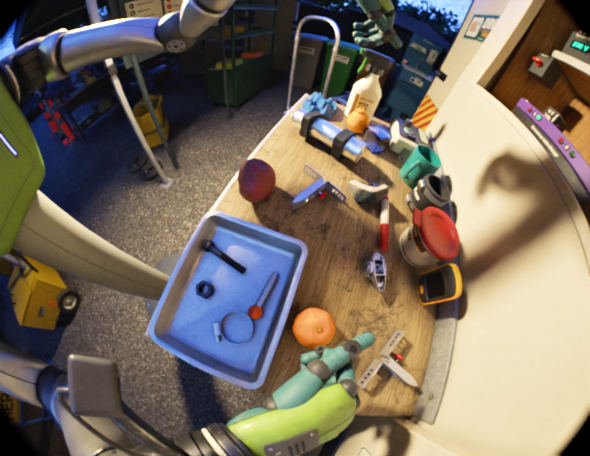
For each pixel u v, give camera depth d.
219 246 0.300
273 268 0.296
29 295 0.339
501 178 0.218
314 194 0.367
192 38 0.215
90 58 0.119
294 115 0.429
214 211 0.294
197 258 0.280
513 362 0.096
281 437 0.073
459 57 0.542
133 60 0.554
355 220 0.363
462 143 0.357
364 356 0.246
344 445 0.235
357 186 0.370
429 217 0.297
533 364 0.065
